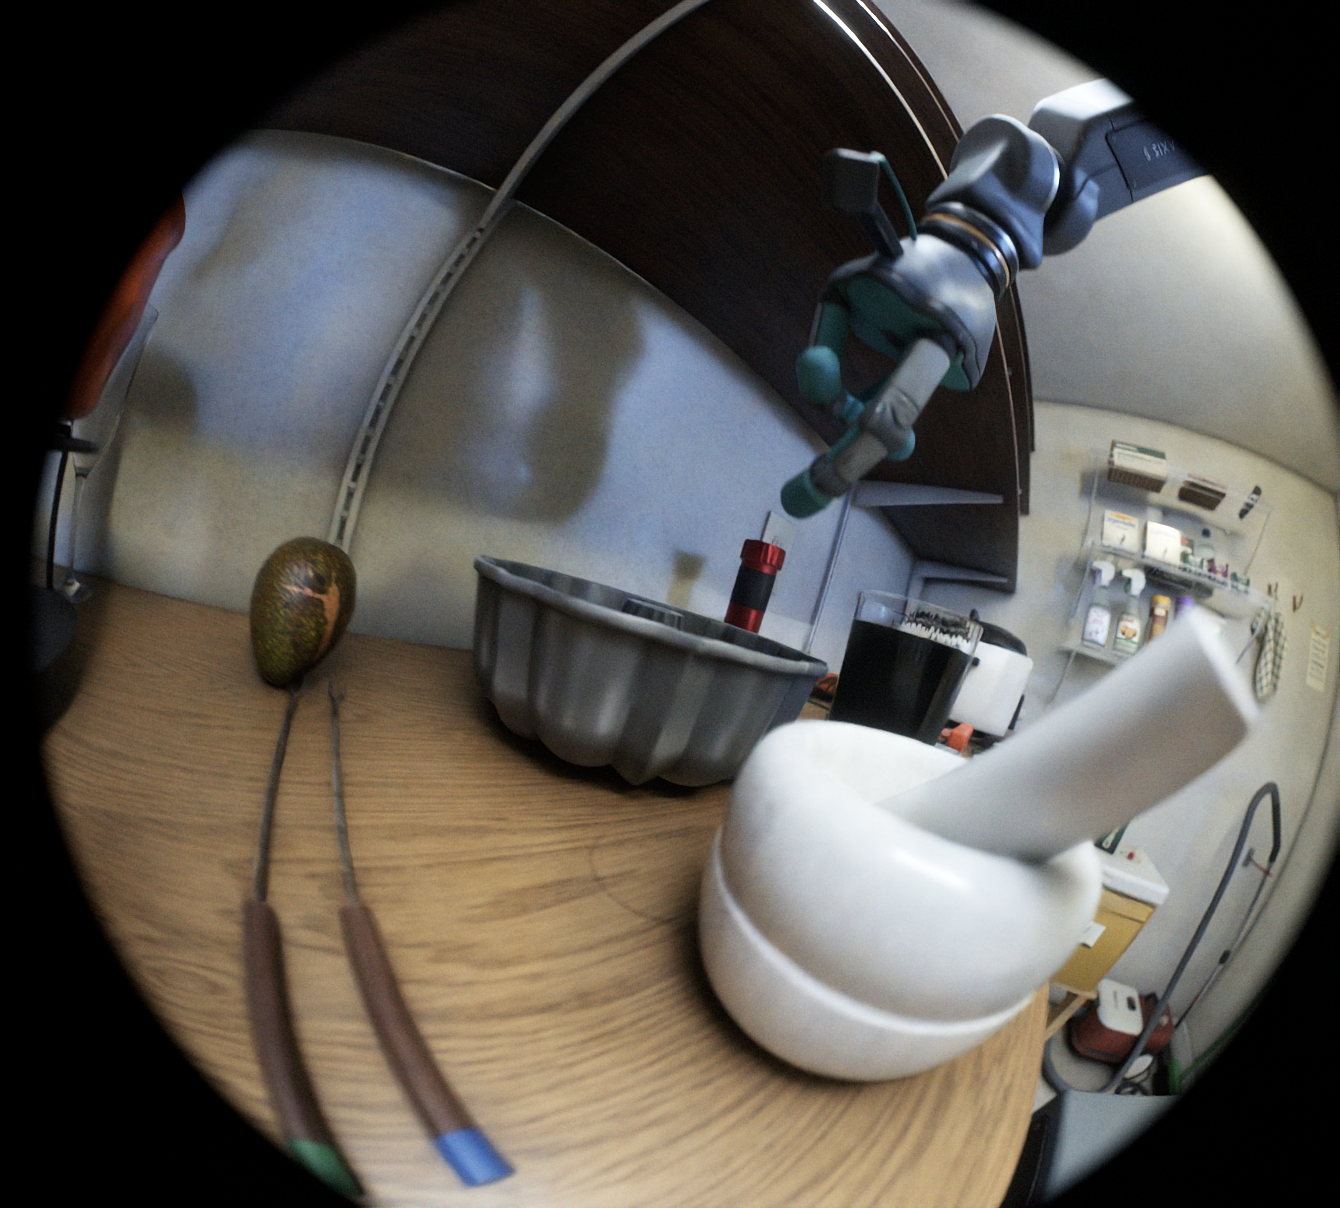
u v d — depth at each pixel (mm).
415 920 77
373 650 253
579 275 318
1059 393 957
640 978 89
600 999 77
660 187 212
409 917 77
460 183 185
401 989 53
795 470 656
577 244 300
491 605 199
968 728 533
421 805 129
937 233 110
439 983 61
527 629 182
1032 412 902
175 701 72
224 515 162
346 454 235
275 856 63
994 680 695
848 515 796
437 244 209
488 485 338
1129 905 412
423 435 280
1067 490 1001
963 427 445
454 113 91
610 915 114
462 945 77
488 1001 63
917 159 119
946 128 153
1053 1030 394
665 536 504
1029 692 1049
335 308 174
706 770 197
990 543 816
